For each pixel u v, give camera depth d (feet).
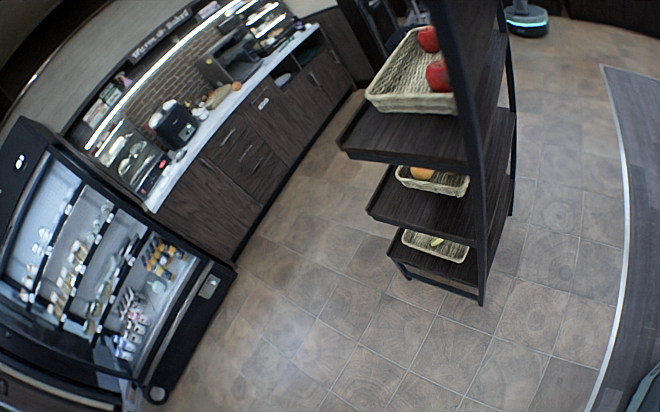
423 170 2.570
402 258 3.846
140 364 4.913
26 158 2.569
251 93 6.341
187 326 5.901
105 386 6.339
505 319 3.520
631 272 2.525
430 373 3.655
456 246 3.499
